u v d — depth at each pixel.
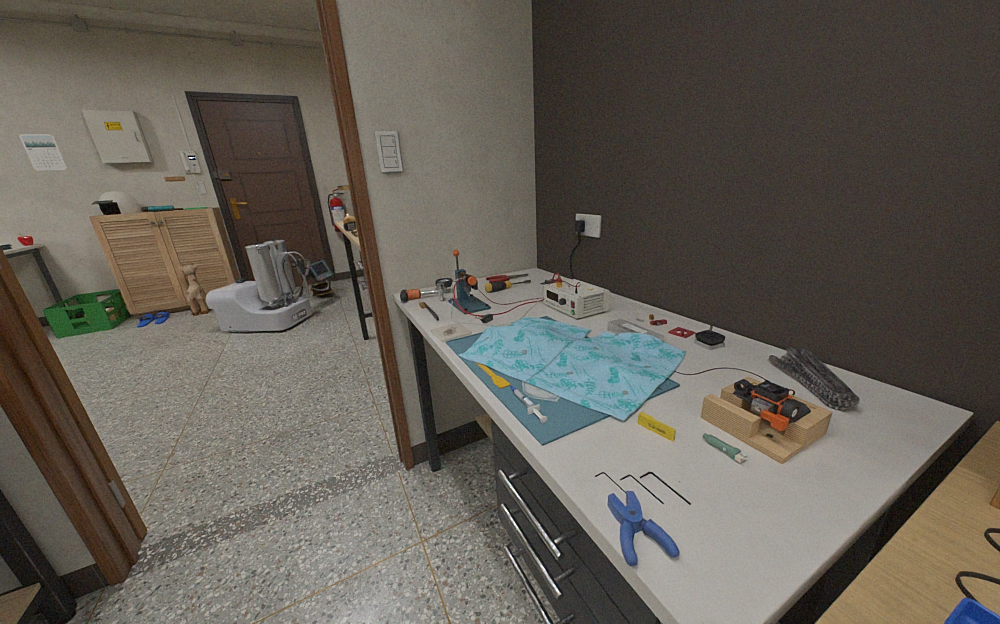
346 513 1.316
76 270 3.515
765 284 0.755
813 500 0.406
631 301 1.062
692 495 0.421
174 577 1.128
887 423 0.518
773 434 0.495
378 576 1.098
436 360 1.433
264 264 2.905
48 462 0.962
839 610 0.306
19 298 0.971
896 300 0.586
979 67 0.473
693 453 0.483
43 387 0.971
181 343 2.929
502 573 1.087
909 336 0.581
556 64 1.181
